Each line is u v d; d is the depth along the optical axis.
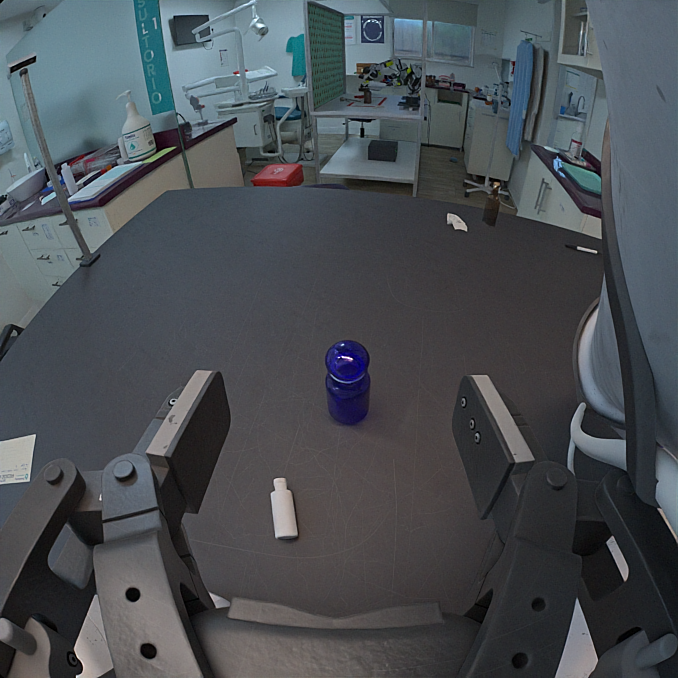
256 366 0.571
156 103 1.224
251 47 3.555
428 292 0.685
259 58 3.694
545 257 0.778
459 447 0.094
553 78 1.644
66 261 1.382
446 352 0.578
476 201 2.805
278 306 0.669
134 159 1.299
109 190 1.059
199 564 0.350
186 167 1.504
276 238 0.844
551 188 1.215
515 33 2.231
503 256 0.775
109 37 0.899
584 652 0.093
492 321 0.625
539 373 0.537
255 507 0.410
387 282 0.708
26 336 0.650
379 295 0.681
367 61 3.527
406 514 0.399
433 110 3.542
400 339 0.602
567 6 0.726
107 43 0.926
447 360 0.566
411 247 0.797
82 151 1.473
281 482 0.414
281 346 0.599
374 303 0.666
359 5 2.867
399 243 0.810
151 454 0.062
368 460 0.455
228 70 3.603
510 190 3.009
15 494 0.369
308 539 0.381
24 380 0.550
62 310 0.709
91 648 0.084
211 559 0.356
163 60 1.038
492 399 0.081
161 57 1.025
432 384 0.535
